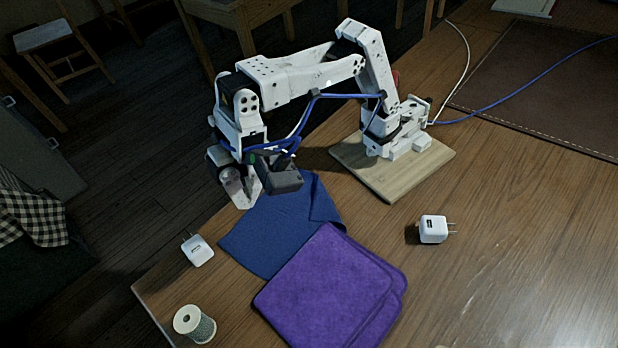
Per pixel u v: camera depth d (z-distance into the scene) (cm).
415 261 43.5
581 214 45.3
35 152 161.7
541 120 57.5
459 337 37.0
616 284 38.8
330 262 43.6
